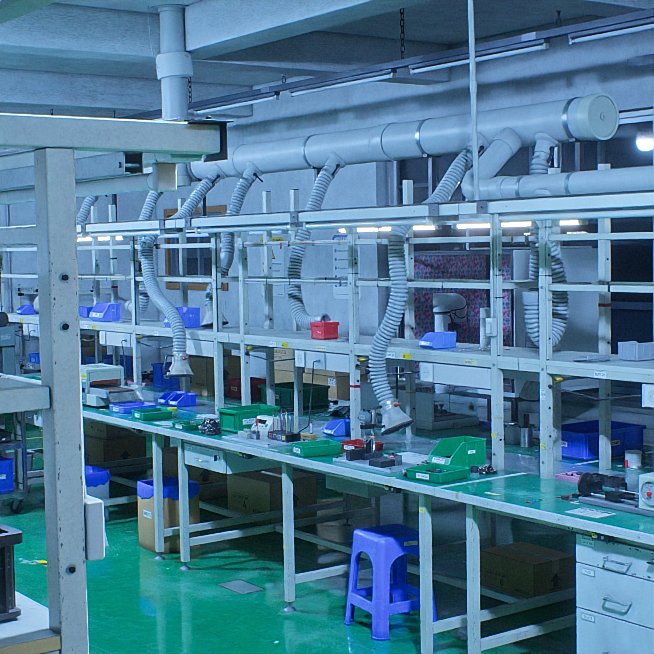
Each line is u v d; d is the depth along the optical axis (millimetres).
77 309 1638
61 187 1617
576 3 7115
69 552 1645
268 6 7761
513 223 6395
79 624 1658
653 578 4415
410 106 10839
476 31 9777
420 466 5536
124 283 14394
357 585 6754
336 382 11205
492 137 6236
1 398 1589
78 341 1641
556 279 5564
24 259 13678
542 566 6298
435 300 8831
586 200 4694
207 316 7925
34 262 13746
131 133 1671
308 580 6356
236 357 8798
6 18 729
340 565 6513
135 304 8385
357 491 7405
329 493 9287
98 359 9730
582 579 4687
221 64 9226
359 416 5941
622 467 5654
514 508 4877
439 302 8828
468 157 6250
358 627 6009
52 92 11560
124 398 8003
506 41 7789
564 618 5525
